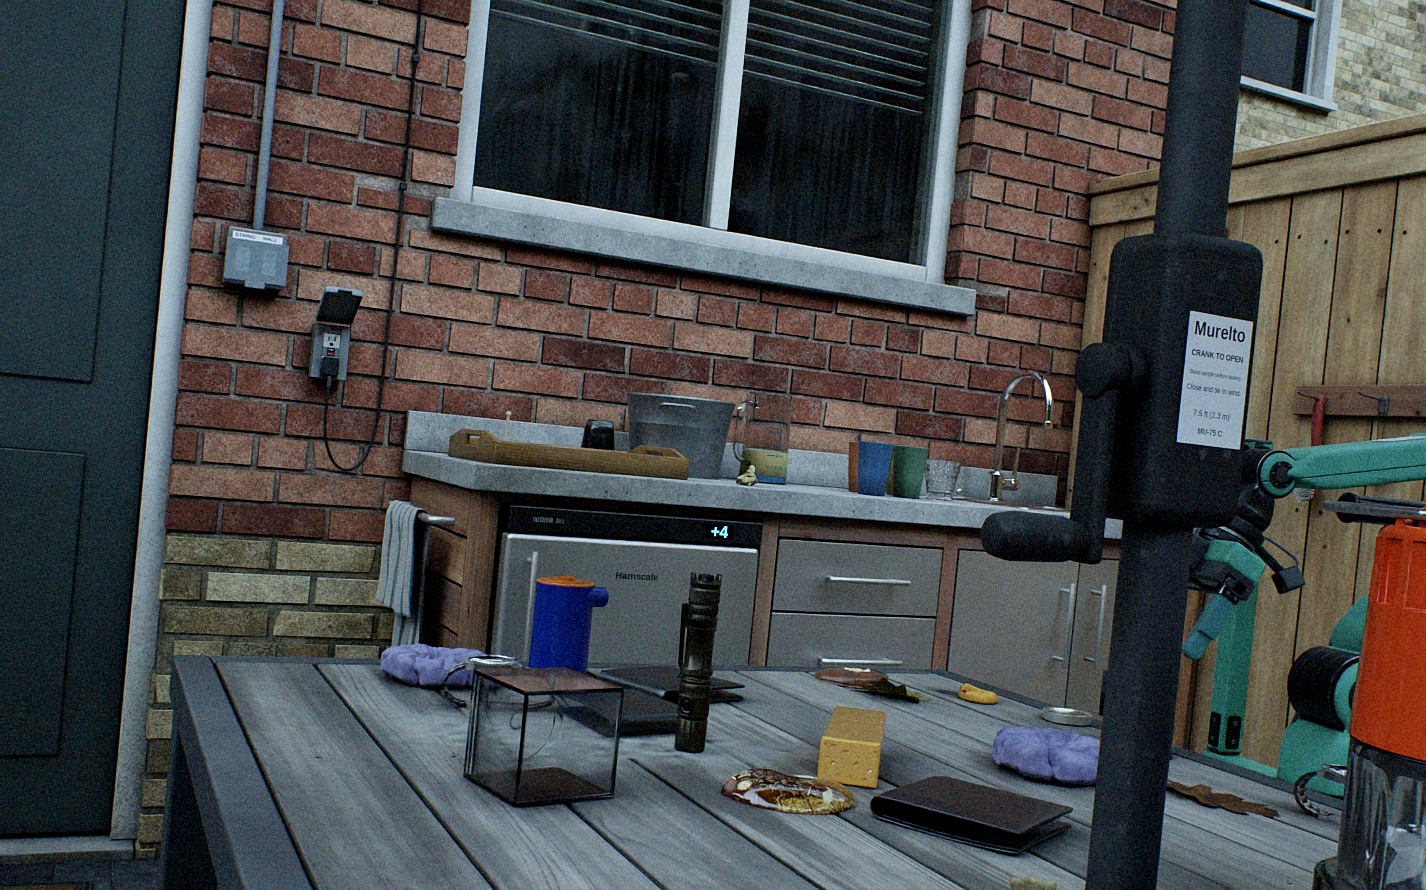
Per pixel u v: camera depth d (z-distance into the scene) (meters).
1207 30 0.712
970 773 1.091
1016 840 0.877
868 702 1.367
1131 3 3.821
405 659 1.216
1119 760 0.721
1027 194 3.701
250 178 2.820
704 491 2.629
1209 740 1.730
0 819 2.757
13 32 2.680
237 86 2.791
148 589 2.828
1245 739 3.163
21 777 2.770
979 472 3.651
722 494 2.647
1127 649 0.722
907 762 1.106
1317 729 1.488
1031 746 1.081
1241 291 0.710
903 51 3.723
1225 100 0.712
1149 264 0.709
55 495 2.762
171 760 1.229
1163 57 3.889
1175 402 0.695
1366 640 0.566
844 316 3.474
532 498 2.507
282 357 2.863
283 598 2.892
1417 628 0.534
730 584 2.659
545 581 1.333
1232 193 3.318
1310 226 3.115
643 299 3.218
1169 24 3.889
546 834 0.810
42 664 2.769
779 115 4.688
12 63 2.682
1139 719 0.717
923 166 3.809
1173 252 0.696
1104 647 3.140
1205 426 0.703
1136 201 3.626
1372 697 0.552
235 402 2.827
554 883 0.723
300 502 2.896
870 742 1.002
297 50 2.840
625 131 4.440
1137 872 0.718
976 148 3.618
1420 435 1.530
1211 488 0.709
